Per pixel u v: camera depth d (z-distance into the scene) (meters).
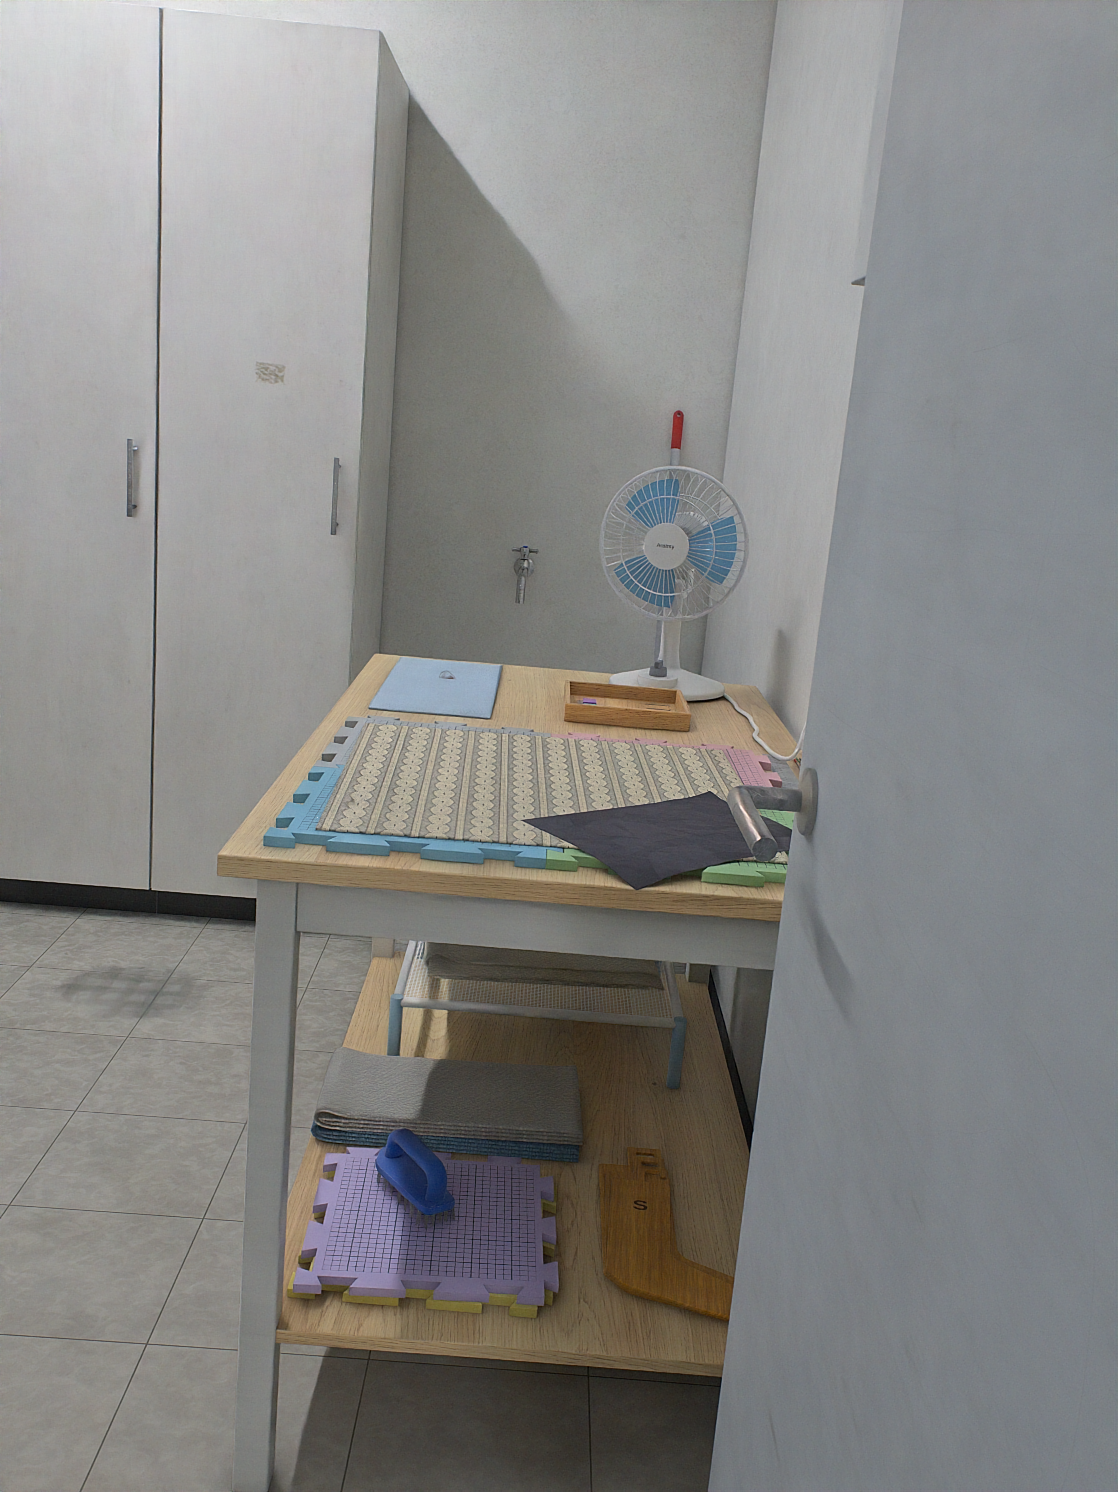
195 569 3.163
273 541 3.147
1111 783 0.518
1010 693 0.636
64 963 3.091
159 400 3.075
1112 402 0.548
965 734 0.697
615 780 1.814
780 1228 1.048
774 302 2.997
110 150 2.955
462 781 1.744
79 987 2.977
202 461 3.106
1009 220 0.700
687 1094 2.267
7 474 3.114
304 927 1.504
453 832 1.533
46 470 3.112
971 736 0.687
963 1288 0.635
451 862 1.479
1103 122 0.586
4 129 2.947
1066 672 0.571
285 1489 1.677
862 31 2.282
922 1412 0.680
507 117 3.449
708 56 3.416
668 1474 1.752
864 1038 0.846
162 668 3.217
